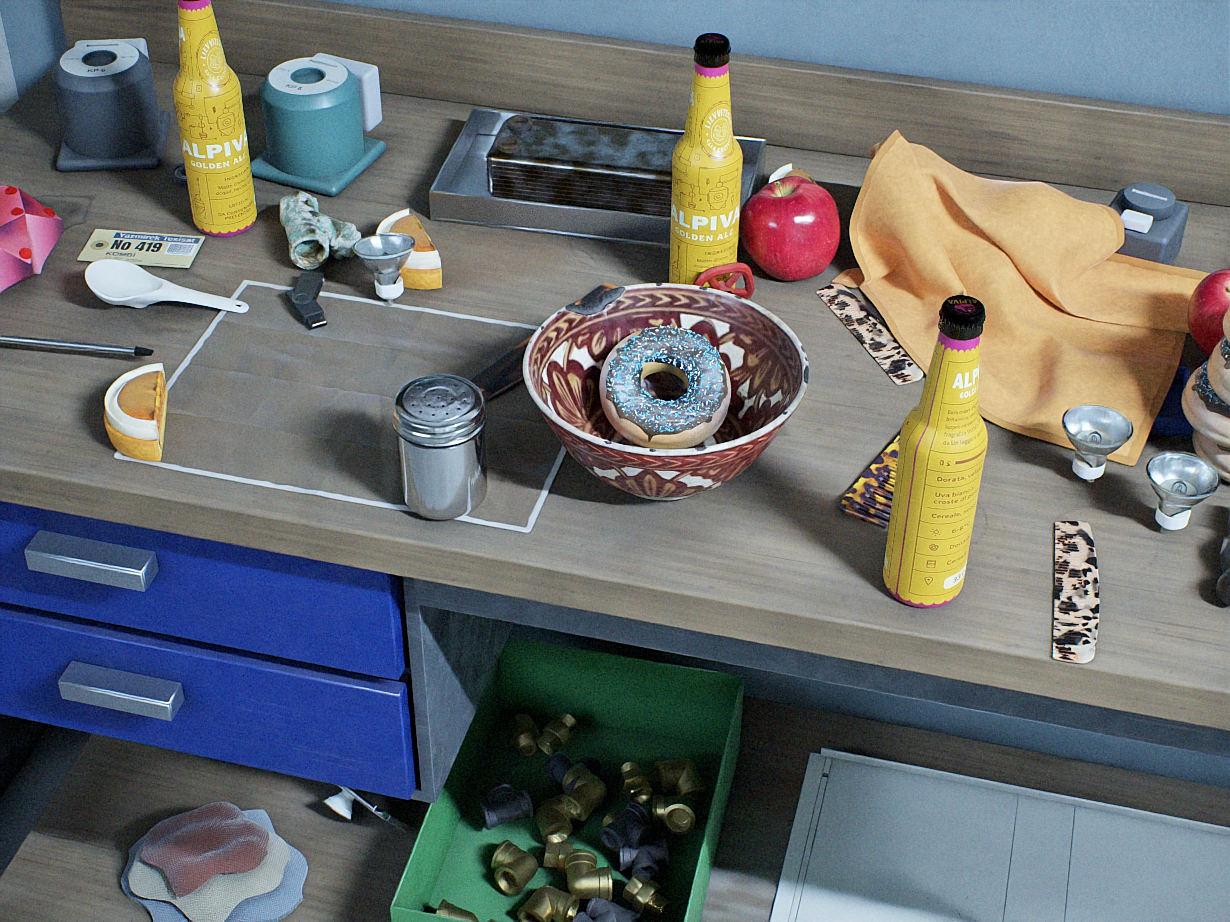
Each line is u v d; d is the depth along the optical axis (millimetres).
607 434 1375
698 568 1288
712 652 1334
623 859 1962
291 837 2018
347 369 1460
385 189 1669
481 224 1621
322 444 1387
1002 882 1972
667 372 1382
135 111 1670
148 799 2058
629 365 1356
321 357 1473
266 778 2082
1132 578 1283
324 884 1970
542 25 1738
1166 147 1633
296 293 1521
